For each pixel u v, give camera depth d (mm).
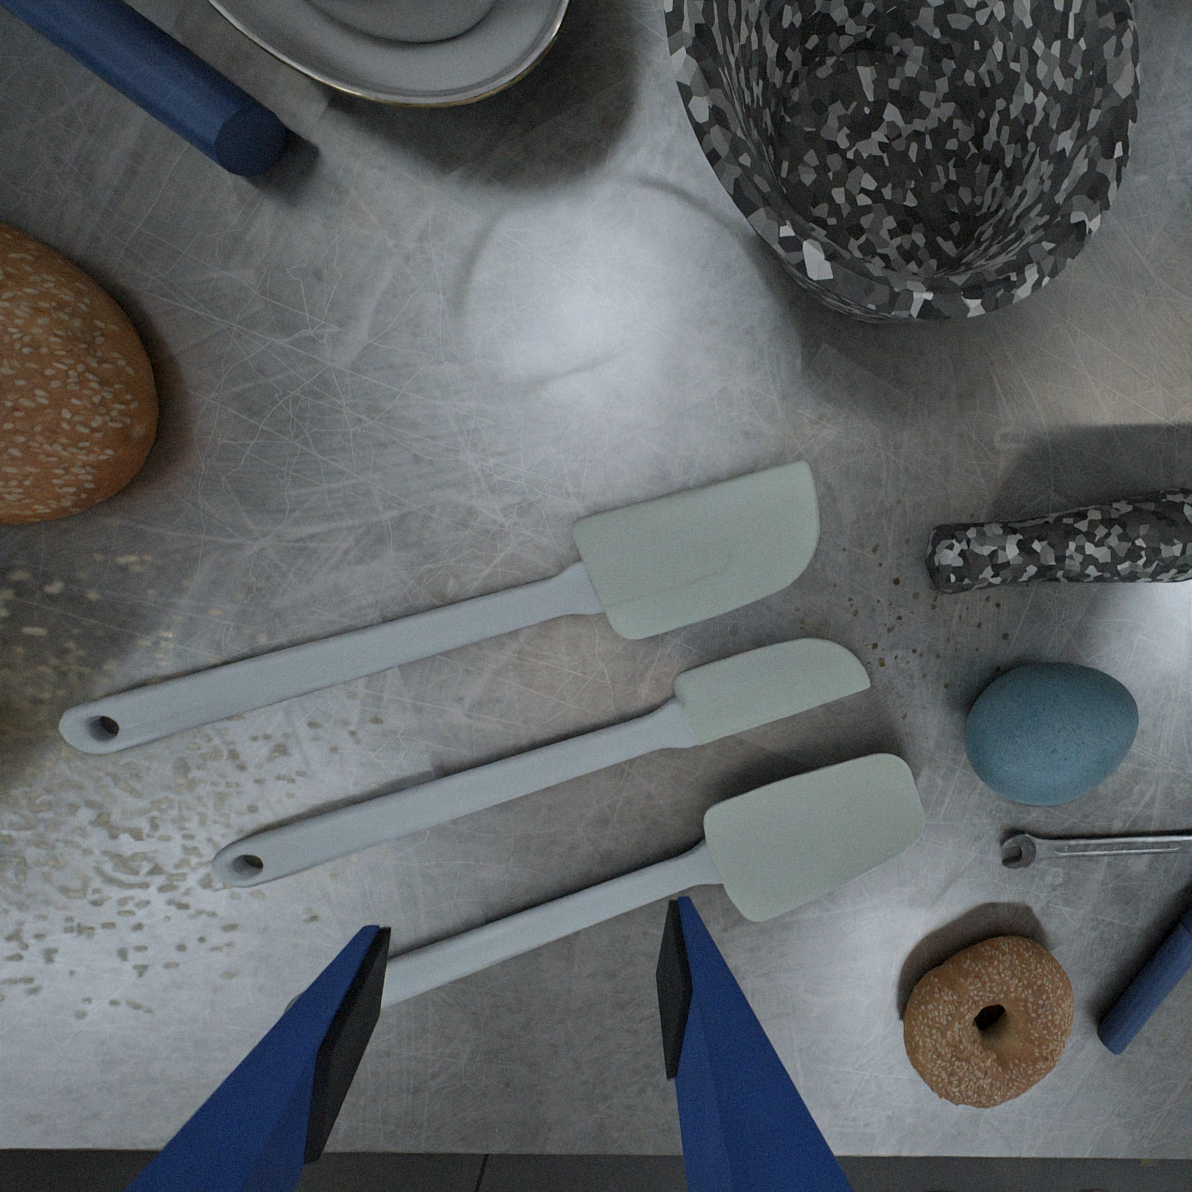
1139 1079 356
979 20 184
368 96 167
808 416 237
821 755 266
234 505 199
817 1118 305
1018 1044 299
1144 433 273
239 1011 230
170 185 180
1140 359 265
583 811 246
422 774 229
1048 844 300
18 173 172
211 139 165
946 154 211
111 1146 229
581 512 224
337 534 207
